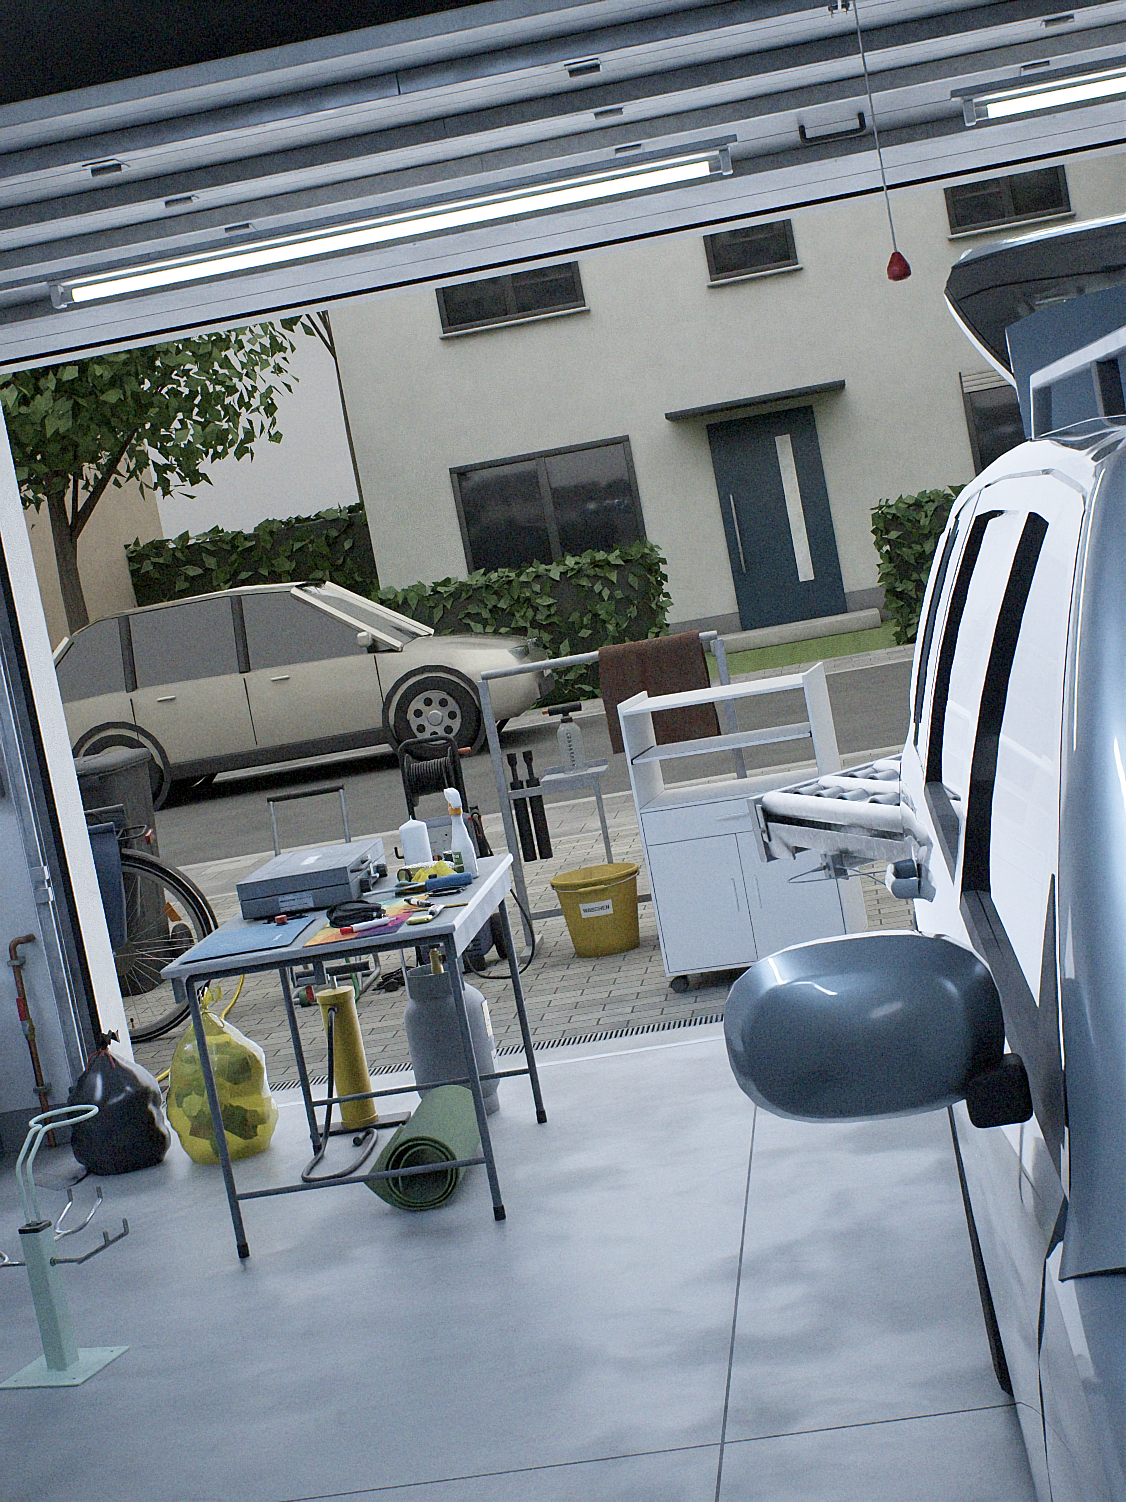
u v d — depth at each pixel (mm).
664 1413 4050
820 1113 1654
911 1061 1624
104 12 4831
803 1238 4854
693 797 7511
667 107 5495
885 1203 4987
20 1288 5546
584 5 4258
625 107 5392
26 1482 4278
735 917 7429
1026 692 2507
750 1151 5570
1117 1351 1306
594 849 11242
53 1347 4862
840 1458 3730
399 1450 4103
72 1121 4941
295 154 5145
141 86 4356
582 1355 4407
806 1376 4099
